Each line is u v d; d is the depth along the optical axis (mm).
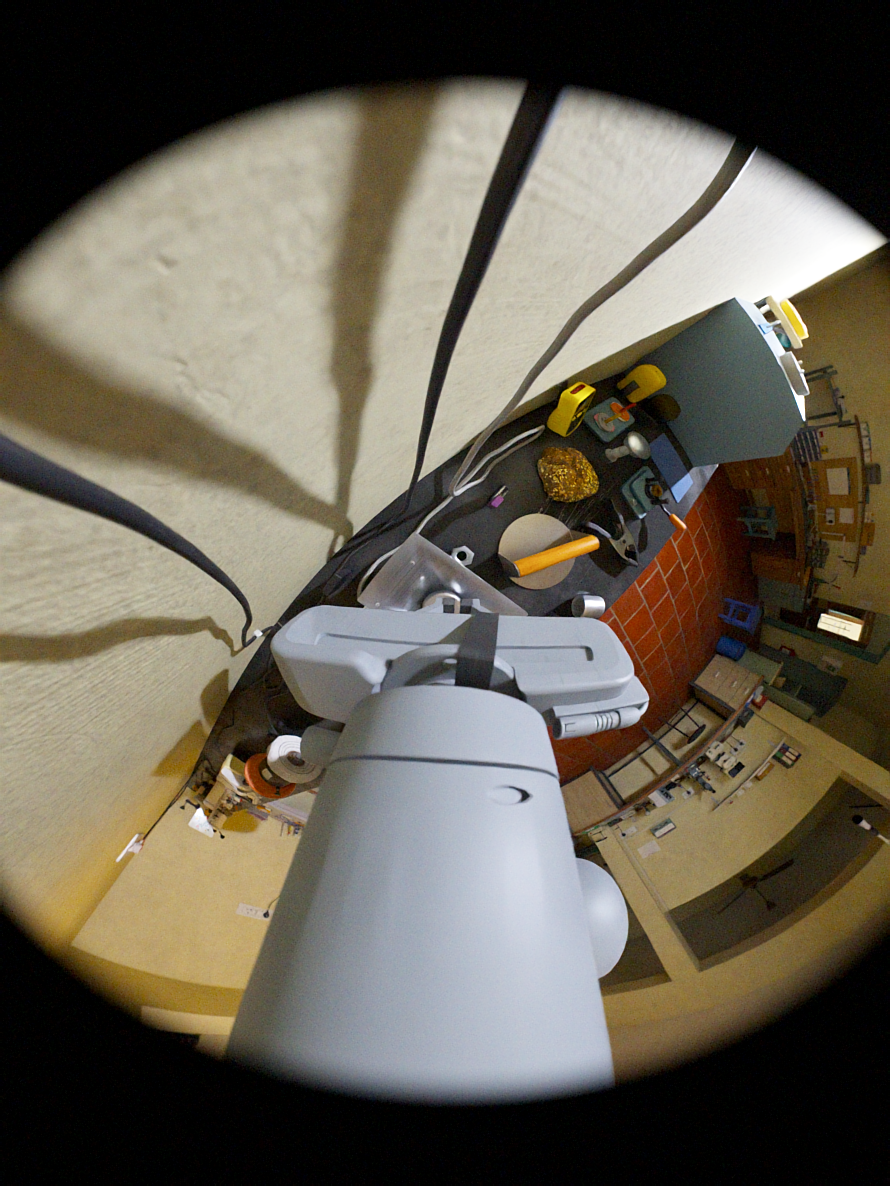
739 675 1288
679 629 1553
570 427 315
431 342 62
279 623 384
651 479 354
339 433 101
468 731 53
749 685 1114
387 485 265
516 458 362
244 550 120
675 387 242
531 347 100
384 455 176
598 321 73
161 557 51
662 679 1688
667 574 1393
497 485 372
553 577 418
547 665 108
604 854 952
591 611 398
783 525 1038
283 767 284
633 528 417
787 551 985
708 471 404
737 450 233
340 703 102
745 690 1124
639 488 373
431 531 379
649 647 1532
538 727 65
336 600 388
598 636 133
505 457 357
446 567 304
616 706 92
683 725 1756
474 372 113
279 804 869
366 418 104
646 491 372
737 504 1361
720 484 1277
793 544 923
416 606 312
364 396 82
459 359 88
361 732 55
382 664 103
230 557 109
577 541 336
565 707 97
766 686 1006
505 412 138
